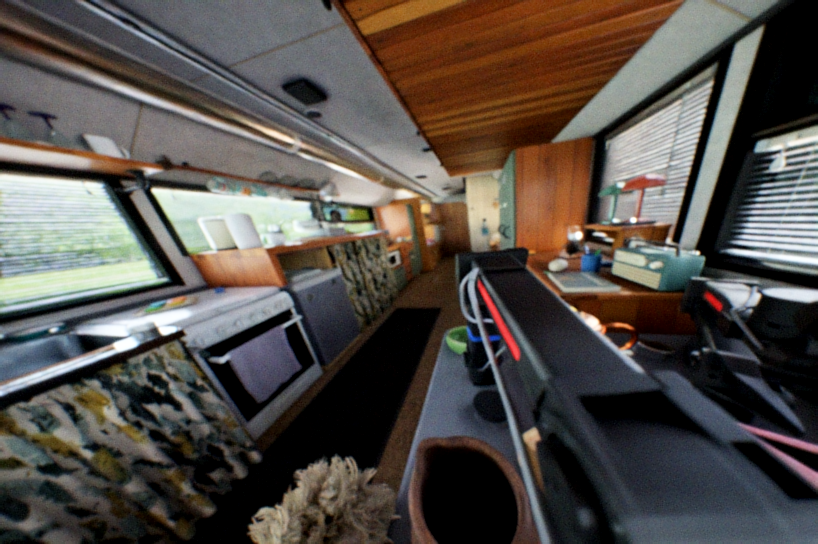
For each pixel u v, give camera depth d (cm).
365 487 29.9
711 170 61.7
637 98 84.7
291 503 28.2
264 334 103.8
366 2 45.4
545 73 74.4
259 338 100.7
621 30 59.5
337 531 26.0
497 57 64.7
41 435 50.7
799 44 46.0
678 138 74.0
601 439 8.0
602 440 8.0
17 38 58.2
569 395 9.6
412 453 37.0
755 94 50.9
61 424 52.0
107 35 67.1
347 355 172.6
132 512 63.1
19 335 76.2
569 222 138.3
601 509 7.2
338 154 186.5
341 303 171.8
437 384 52.1
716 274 62.4
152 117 98.1
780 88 48.8
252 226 130.9
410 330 202.5
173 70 82.6
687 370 48.7
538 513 9.7
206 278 136.7
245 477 90.1
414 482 20.7
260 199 180.8
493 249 318.1
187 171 127.5
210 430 79.3
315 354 151.9
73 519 54.0
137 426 65.0
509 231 165.3
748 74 52.1
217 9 62.8
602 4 51.1
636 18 55.9
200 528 75.3
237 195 162.6
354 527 26.7
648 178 74.1
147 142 104.4
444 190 463.7
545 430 10.9
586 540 7.0
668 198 79.4
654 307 65.6
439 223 574.0
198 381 76.9
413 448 37.8
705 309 46.6
